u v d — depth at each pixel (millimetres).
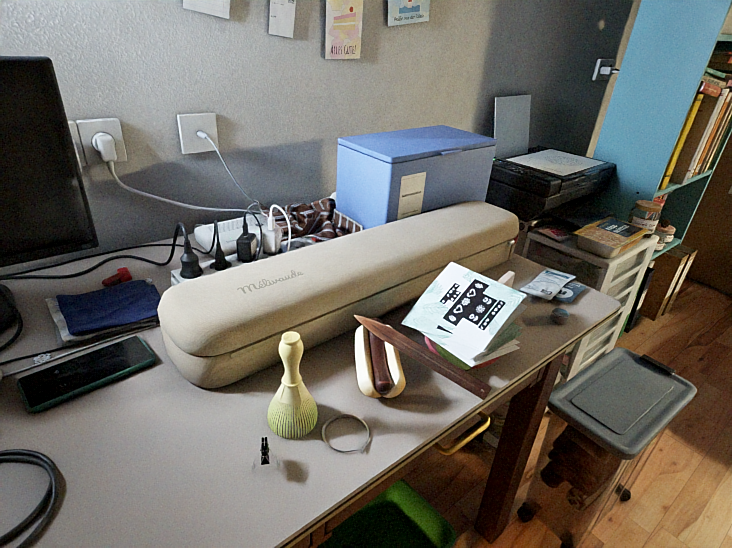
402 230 861
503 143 1622
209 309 598
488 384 658
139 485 488
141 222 980
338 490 497
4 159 651
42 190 695
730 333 2153
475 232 884
